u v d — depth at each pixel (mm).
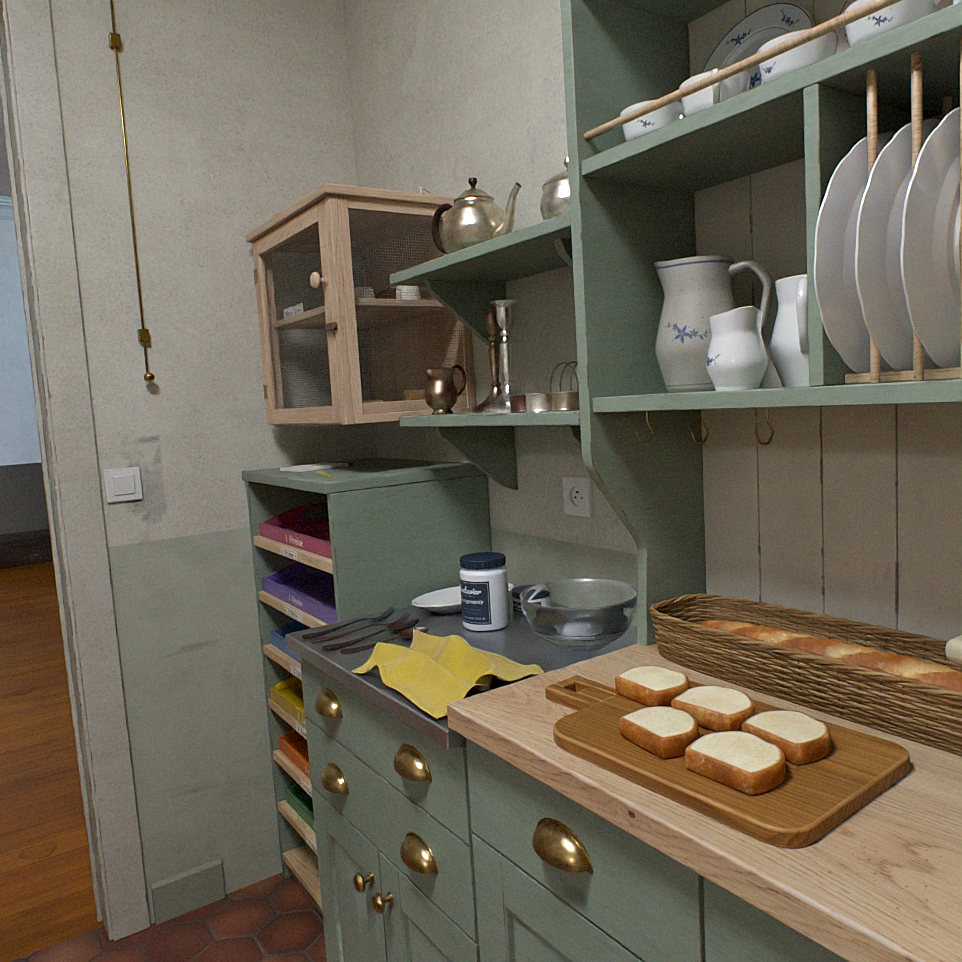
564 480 1605
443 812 1153
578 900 903
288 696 2100
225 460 2067
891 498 1040
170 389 1979
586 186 1125
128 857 1962
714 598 1246
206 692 2069
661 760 820
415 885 1264
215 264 2027
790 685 984
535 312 1638
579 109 1110
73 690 1975
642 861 805
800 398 871
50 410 1818
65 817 2591
